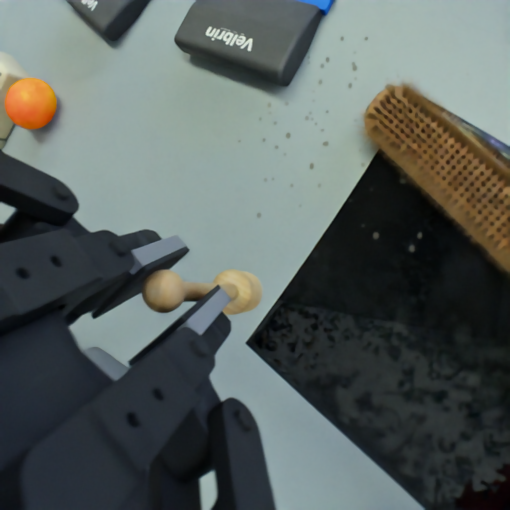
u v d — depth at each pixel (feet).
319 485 0.984
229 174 1.252
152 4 1.502
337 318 1.032
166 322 1.305
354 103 1.078
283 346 1.096
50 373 0.199
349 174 1.064
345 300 1.027
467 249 0.889
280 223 1.149
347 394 0.988
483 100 0.906
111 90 1.555
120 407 0.190
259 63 1.117
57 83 1.734
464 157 0.884
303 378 1.054
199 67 1.356
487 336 0.839
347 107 1.087
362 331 0.993
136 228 1.413
